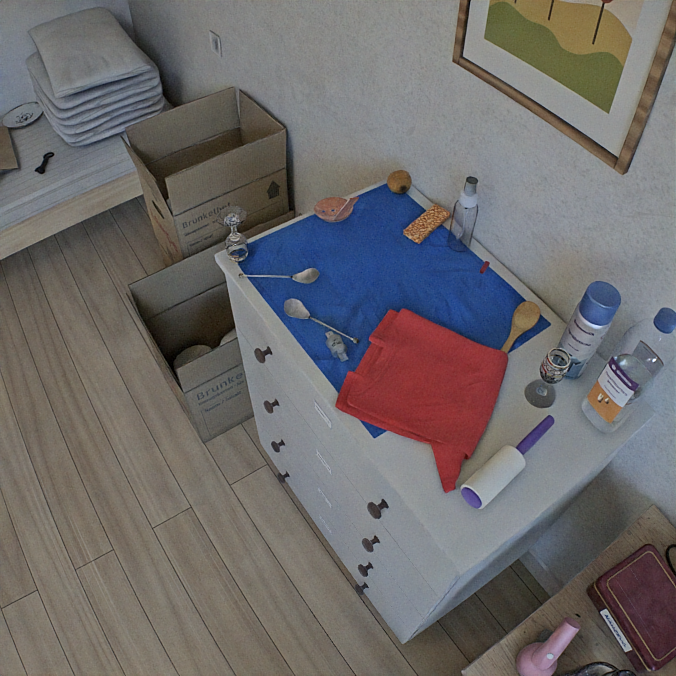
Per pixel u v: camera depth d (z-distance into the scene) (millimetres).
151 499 1872
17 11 2356
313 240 1237
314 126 1653
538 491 900
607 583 927
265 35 1635
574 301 1083
